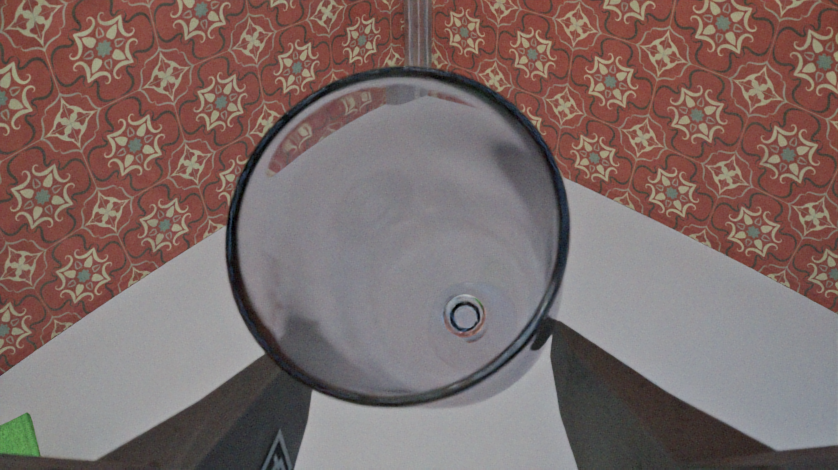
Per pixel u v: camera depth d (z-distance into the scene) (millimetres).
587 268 631
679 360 531
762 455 64
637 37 583
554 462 454
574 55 652
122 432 463
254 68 614
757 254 614
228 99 605
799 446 447
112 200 541
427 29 776
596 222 693
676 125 608
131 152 536
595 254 649
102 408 481
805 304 582
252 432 88
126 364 522
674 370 522
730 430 75
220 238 669
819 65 458
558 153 751
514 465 453
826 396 485
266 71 629
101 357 527
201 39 541
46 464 50
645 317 575
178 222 626
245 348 544
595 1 593
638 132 648
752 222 599
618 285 610
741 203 598
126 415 477
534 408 495
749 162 566
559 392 116
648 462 77
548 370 527
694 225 659
